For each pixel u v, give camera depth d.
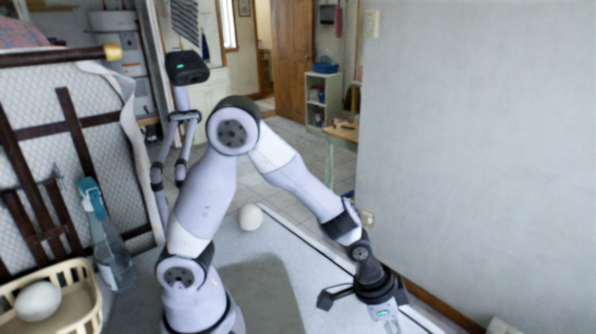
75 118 0.664
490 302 1.519
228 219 0.952
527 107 1.171
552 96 1.105
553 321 1.326
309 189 0.422
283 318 0.629
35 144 0.646
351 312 0.650
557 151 1.141
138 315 0.643
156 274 0.459
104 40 3.595
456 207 1.507
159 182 0.598
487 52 1.216
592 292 1.188
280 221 0.935
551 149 1.153
